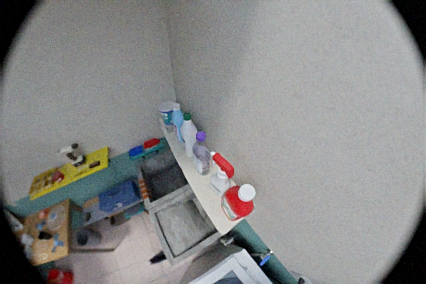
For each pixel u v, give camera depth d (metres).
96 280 0.642
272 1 0.137
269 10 0.152
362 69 0.088
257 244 0.629
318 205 0.210
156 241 1.194
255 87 0.267
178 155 0.674
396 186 0.073
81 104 0.522
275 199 0.345
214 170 0.618
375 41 0.061
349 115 0.124
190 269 0.780
